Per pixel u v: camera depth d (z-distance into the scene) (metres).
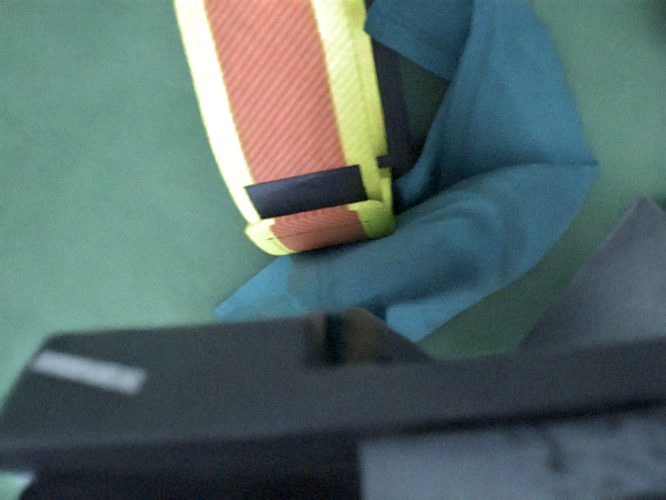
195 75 0.113
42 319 0.229
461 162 0.208
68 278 0.225
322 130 0.116
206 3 0.110
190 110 0.210
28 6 0.197
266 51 0.110
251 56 0.111
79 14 0.199
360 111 0.114
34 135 0.210
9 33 0.199
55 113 0.208
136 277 0.226
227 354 0.050
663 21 0.207
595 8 0.205
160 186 0.217
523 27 0.187
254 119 0.116
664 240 0.192
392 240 0.131
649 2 0.205
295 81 0.111
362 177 0.125
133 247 0.222
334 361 0.112
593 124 0.217
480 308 0.235
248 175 0.124
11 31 0.199
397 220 0.189
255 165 0.122
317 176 0.124
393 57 0.197
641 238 0.205
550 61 0.200
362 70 0.199
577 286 0.225
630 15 0.206
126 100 0.208
